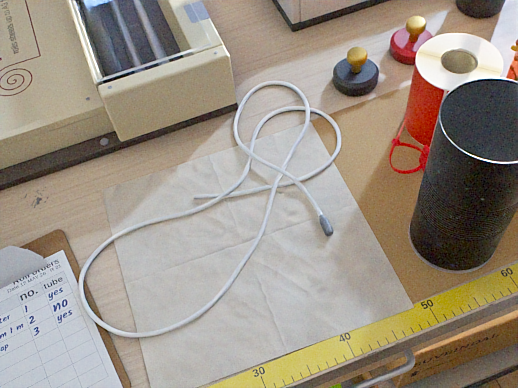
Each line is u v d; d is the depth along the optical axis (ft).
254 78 2.751
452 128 1.910
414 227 2.130
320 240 2.256
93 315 2.139
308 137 2.531
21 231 2.401
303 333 2.061
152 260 2.271
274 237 2.277
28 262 2.271
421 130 2.396
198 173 2.476
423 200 1.962
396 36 2.715
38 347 2.109
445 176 1.749
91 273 2.269
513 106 1.795
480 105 1.837
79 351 2.088
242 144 2.511
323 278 2.170
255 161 2.486
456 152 1.638
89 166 2.553
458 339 3.542
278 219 2.321
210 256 2.255
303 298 2.133
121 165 2.541
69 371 2.052
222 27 2.960
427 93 2.227
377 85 2.661
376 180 2.385
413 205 2.307
